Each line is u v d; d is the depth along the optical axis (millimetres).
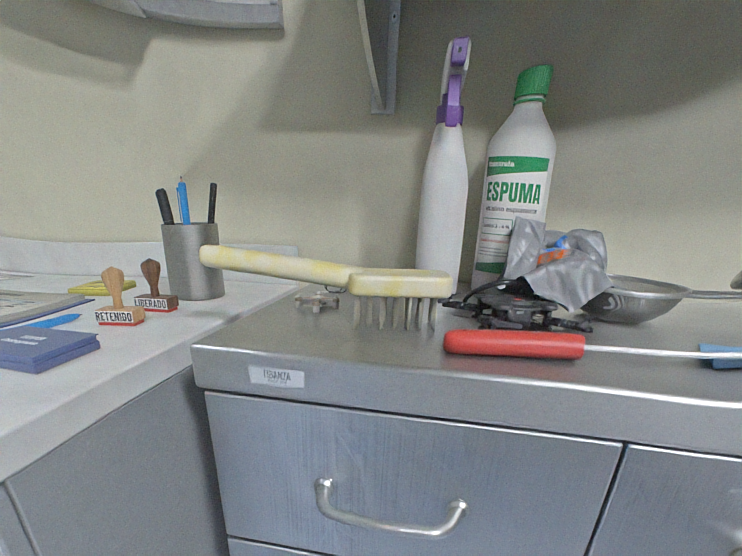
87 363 377
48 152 750
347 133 626
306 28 582
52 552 312
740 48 524
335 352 352
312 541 439
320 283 411
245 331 401
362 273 400
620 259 614
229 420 394
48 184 776
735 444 292
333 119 622
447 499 376
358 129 621
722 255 586
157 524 439
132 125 693
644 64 530
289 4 578
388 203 659
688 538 336
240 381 367
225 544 595
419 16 550
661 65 530
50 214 802
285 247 712
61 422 308
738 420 284
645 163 560
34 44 688
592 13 524
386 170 638
